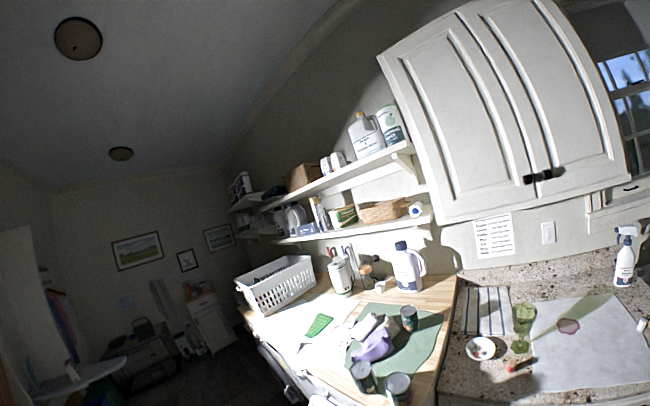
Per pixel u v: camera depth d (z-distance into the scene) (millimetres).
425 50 455
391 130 702
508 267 629
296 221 1360
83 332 737
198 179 2634
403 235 1022
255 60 1156
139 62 622
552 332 280
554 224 473
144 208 1885
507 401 199
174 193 2286
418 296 786
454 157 496
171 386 1045
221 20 695
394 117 691
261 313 978
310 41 1094
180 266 2123
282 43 1081
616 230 203
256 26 849
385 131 727
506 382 249
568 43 156
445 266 876
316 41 1092
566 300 331
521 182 370
